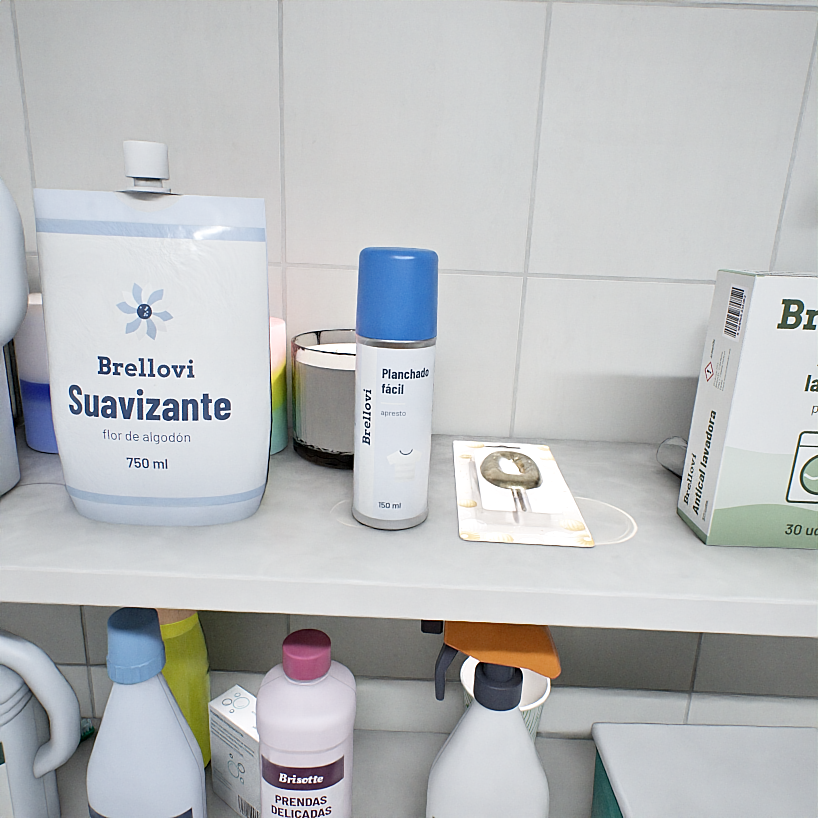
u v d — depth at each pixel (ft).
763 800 1.567
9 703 1.523
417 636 2.092
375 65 1.632
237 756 1.797
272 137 1.683
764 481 1.249
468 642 1.445
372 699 2.162
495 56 1.623
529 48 1.616
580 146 1.678
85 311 1.200
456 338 1.821
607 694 2.143
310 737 1.427
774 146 1.671
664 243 1.742
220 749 1.849
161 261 1.186
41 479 1.467
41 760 1.621
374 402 1.224
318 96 1.654
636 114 1.655
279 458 1.649
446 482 1.543
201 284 1.196
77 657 2.134
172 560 1.153
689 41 1.607
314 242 1.755
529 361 1.836
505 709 1.469
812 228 1.725
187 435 1.224
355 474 1.307
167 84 1.652
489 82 1.639
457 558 1.200
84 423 1.227
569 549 1.250
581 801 1.948
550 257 1.756
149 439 1.220
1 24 1.621
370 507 1.285
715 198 1.708
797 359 1.183
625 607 1.118
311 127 1.675
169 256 1.186
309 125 1.674
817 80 1.627
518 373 1.848
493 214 1.727
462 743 1.520
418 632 2.088
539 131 1.672
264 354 1.255
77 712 1.616
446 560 1.191
